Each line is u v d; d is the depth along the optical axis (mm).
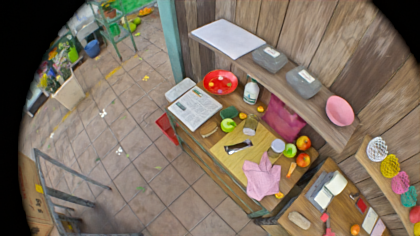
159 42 2440
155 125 1957
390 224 869
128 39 2502
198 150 1428
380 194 842
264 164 1056
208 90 1175
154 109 2023
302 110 692
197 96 1194
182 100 1180
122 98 2067
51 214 549
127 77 2185
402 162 598
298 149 1120
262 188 1013
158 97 2078
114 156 1819
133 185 1735
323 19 499
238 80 1246
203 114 1151
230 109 1148
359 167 890
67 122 1934
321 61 667
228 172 1067
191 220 1666
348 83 634
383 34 346
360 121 708
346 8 386
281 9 595
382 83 490
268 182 1018
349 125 687
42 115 1967
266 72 746
